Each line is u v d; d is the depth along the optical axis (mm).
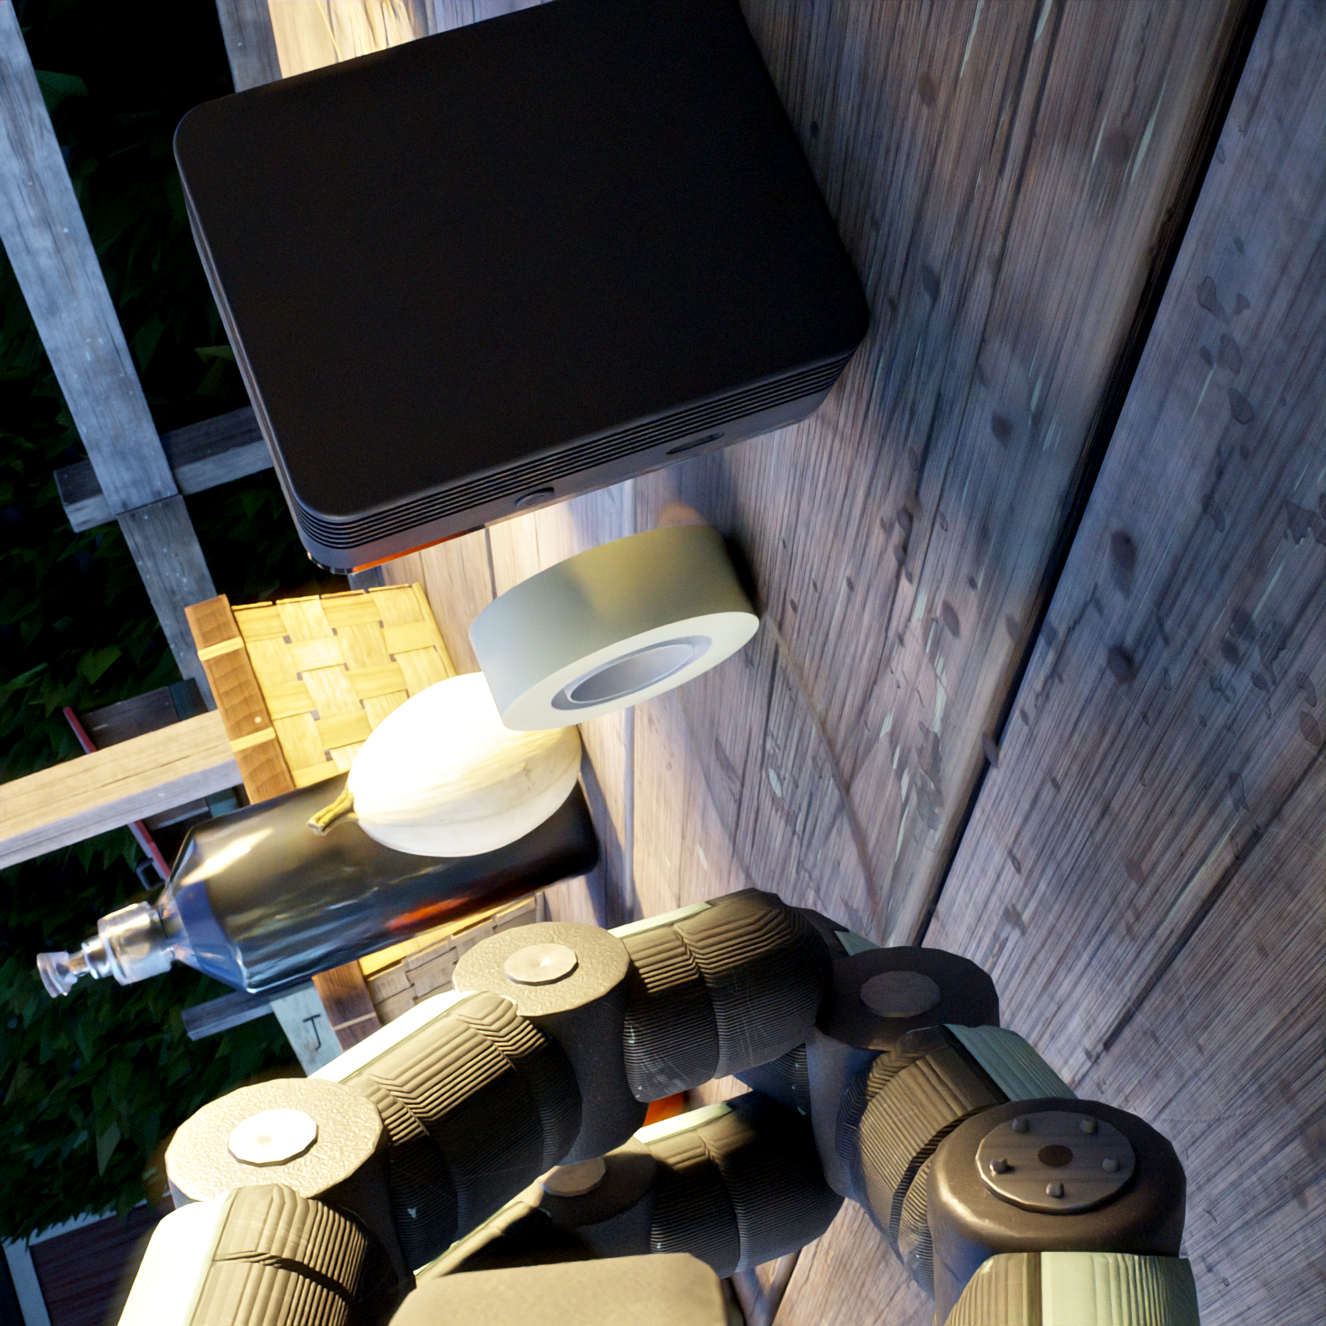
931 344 263
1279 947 224
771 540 370
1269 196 174
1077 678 255
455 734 655
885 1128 224
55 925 6999
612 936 236
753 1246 245
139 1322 178
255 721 979
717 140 281
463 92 278
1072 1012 300
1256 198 176
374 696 1010
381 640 1022
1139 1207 197
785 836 442
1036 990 312
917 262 257
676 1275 100
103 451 3793
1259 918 227
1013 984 323
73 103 4292
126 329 5048
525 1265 229
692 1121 253
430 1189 206
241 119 273
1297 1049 228
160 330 4911
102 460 3815
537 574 376
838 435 313
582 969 230
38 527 5071
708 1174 244
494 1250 229
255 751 973
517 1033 220
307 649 1014
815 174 282
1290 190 170
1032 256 225
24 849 1288
